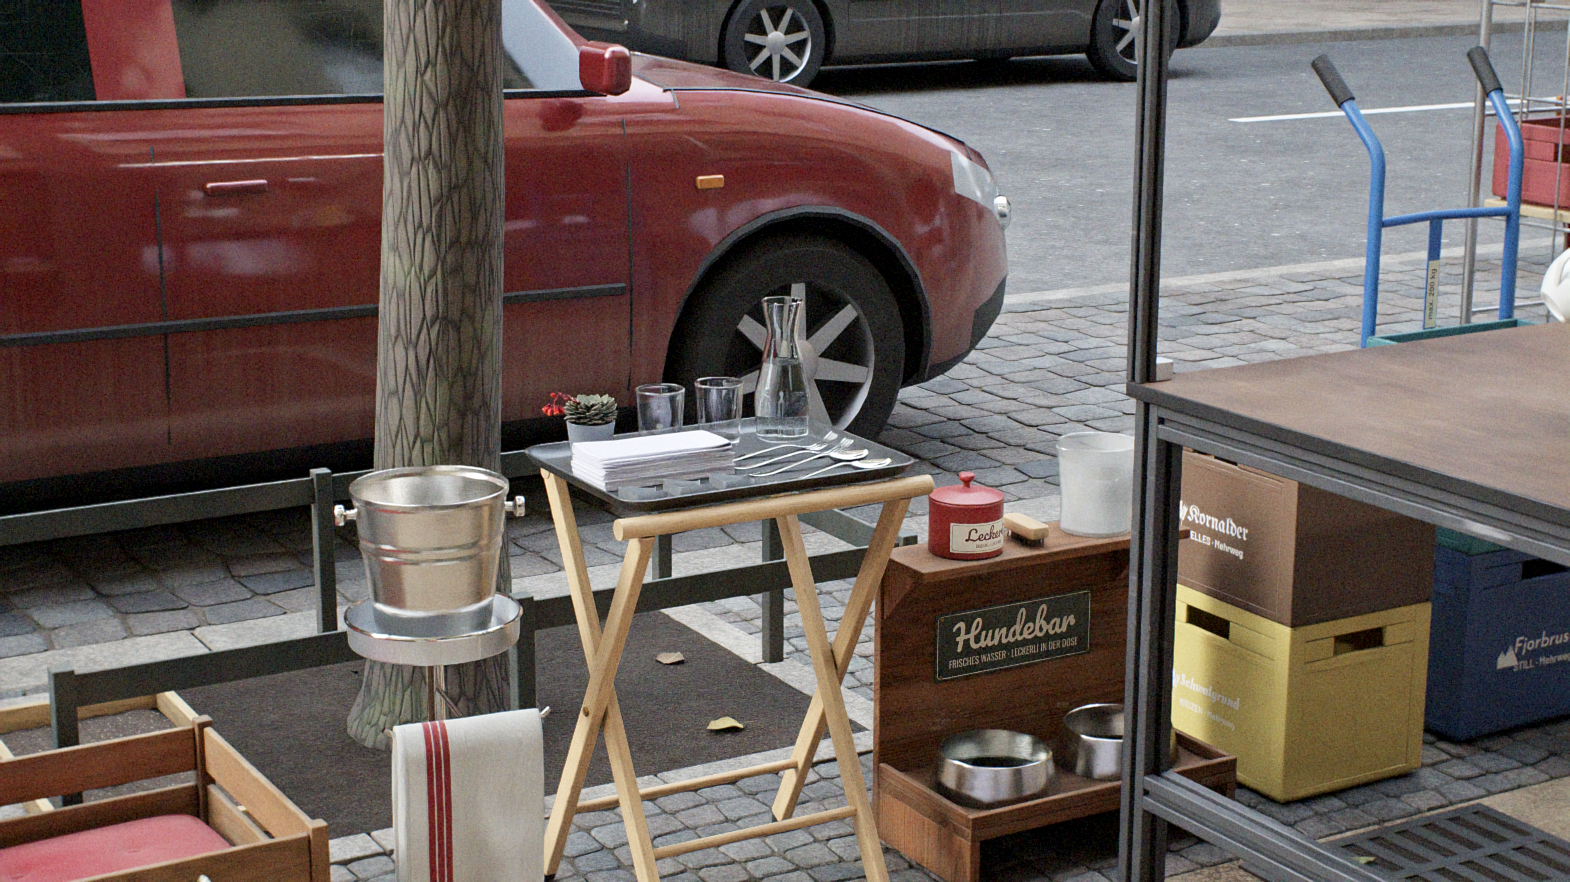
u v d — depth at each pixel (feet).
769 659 15.269
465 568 10.659
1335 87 14.104
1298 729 13.003
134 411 16.549
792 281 18.938
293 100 16.843
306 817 10.405
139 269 16.359
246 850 10.099
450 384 13.448
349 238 17.054
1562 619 14.161
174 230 16.433
